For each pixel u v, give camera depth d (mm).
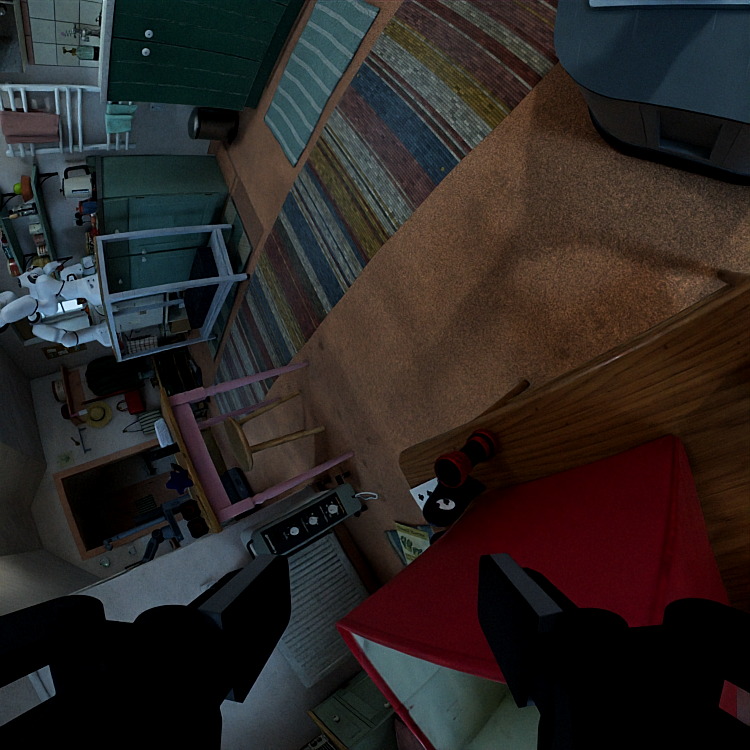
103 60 795
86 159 1458
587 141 584
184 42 933
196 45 974
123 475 5271
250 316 2152
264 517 1747
